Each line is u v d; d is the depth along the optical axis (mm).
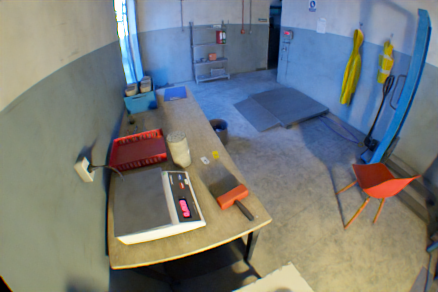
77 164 457
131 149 932
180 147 781
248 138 2458
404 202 1179
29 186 179
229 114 3042
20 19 160
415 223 942
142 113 1330
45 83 335
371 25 1912
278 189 1683
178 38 3920
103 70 997
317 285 769
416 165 1571
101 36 962
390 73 1852
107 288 254
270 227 1303
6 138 135
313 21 2929
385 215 1177
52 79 381
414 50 957
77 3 527
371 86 2205
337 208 1396
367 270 751
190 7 3677
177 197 608
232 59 4873
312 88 3441
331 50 2764
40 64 302
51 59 369
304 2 2958
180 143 772
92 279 223
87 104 687
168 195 600
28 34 215
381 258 796
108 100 1043
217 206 660
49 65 358
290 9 3372
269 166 1982
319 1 2631
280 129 2651
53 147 342
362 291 596
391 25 1616
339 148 2208
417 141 1565
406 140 1741
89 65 750
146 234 447
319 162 2000
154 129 1137
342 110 2844
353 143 2282
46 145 305
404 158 1775
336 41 2607
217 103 3409
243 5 4232
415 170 1582
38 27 261
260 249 1119
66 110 471
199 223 542
